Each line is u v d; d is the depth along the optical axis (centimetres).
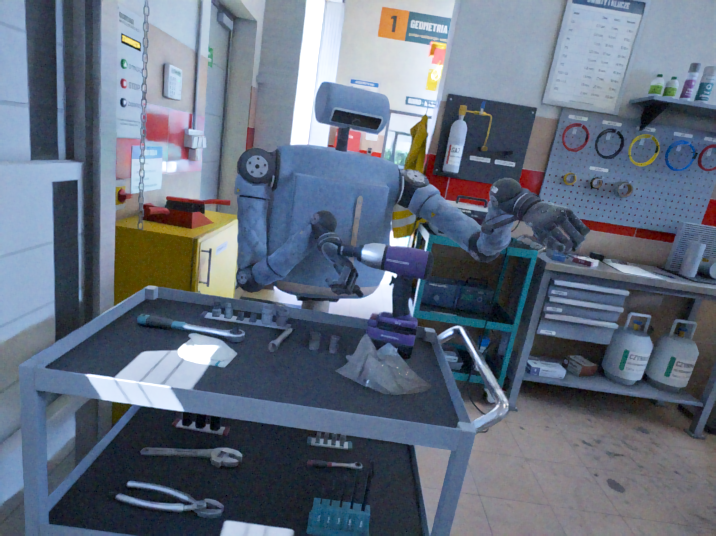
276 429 128.4
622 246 277.2
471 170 266.3
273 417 78.2
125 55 144.3
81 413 114.7
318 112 127.6
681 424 276.0
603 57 249.6
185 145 227.6
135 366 87.4
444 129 260.5
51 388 77.4
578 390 299.5
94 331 98.2
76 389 77.4
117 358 89.2
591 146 260.8
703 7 243.1
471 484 193.3
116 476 102.8
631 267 258.4
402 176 140.0
